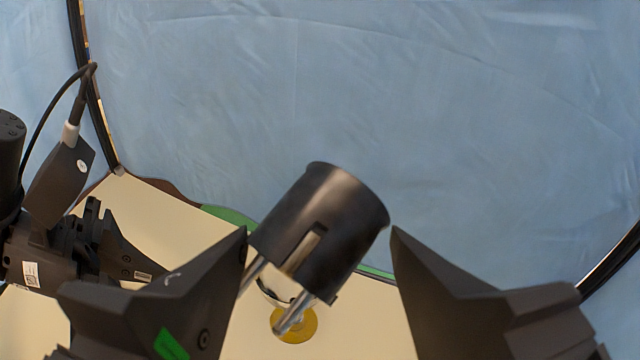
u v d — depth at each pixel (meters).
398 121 0.257
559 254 0.251
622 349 0.134
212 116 0.360
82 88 0.101
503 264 0.306
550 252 0.257
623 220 0.182
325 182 0.110
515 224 0.267
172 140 0.412
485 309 0.055
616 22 0.100
